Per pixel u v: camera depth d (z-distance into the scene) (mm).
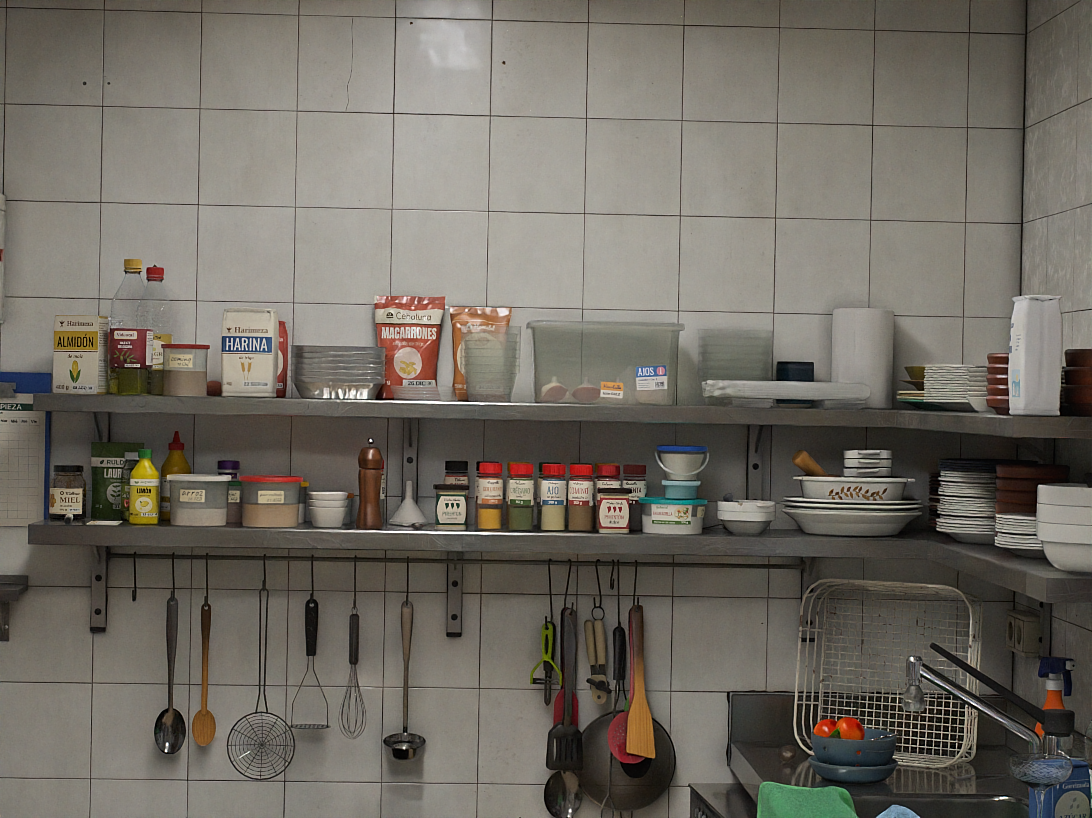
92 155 4763
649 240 4813
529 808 4813
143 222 4769
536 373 4762
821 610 4835
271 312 4570
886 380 4714
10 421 4754
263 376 4565
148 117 4767
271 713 4730
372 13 4784
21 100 4756
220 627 4783
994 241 4844
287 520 4541
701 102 4815
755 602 4829
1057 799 3675
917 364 4839
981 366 4153
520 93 4799
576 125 4805
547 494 4586
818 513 4577
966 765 4602
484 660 4807
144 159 4767
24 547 4764
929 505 4761
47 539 4487
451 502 4570
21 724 4767
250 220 4778
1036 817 3698
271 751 4790
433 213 4793
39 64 4757
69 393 4580
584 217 4808
